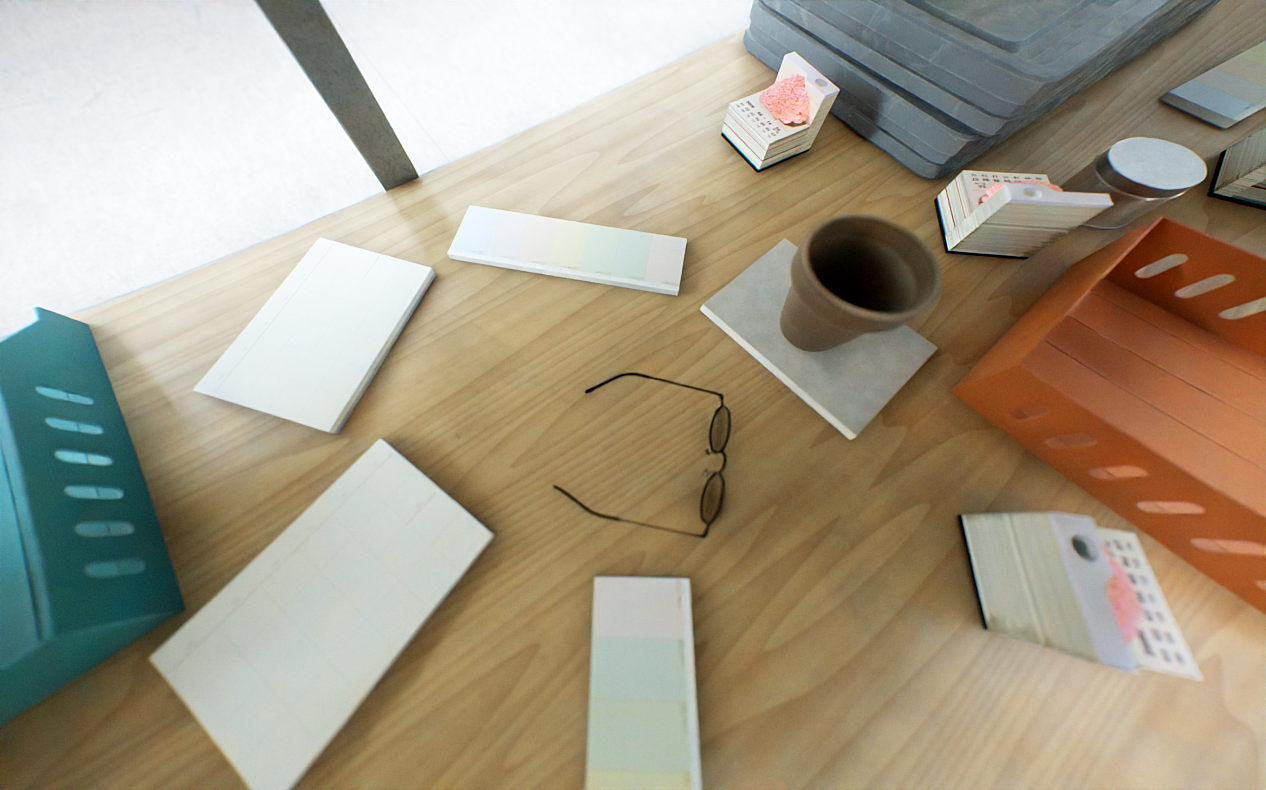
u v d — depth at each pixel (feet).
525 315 1.313
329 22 1.120
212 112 2.741
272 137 2.660
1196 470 1.108
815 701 0.899
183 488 1.081
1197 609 0.989
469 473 1.100
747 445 1.138
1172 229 1.207
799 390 1.182
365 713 0.887
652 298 1.345
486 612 0.964
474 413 1.172
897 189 1.558
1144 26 1.412
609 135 1.681
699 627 0.954
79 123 2.653
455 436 1.143
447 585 0.954
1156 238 1.237
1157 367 1.231
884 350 1.225
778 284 1.326
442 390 1.201
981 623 0.966
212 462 1.109
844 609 0.973
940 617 0.969
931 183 1.570
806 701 0.899
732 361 1.249
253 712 0.859
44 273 2.190
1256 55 1.783
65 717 0.894
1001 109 1.329
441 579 0.959
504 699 0.896
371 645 0.905
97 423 1.086
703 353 1.260
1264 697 0.928
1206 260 1.201
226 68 2.929
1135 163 1.365
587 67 3.023
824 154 1.638
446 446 1.131
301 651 0.901
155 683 0.913
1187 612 0.986
